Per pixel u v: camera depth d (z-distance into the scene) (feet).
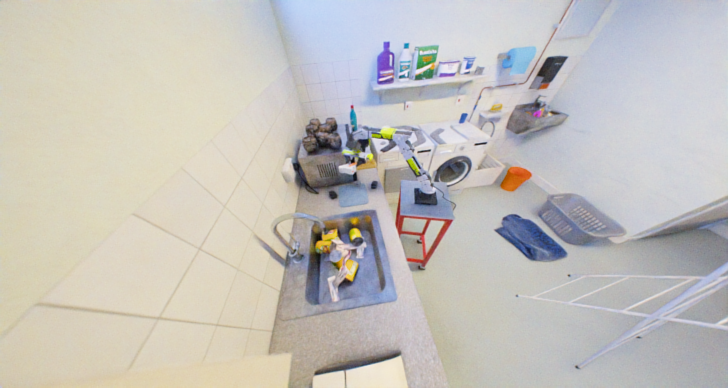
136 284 0.945
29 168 0.682
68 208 0.759
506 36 5.040
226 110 1.896
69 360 0.705
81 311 0.753
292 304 2.299
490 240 5.957
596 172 5.827
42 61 0.750
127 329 0.884
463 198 7.414
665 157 4.514
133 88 1.068
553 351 3.929
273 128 3.076
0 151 0.630
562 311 4.437
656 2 4.314
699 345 3.850
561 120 6.246
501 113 6.421
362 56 4.909
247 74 2.459
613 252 5.407
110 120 0.940
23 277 0.637
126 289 0.903
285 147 3.527
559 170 6.853
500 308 4.565
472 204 7.146
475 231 6.243
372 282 2.960
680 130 4.256
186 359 1.134
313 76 5.097
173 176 1.227
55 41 0.794
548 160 7.180
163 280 1.073
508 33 4.994
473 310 4.572
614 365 3.718
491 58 5.407
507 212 6.748
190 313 1.201
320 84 5.274
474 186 7.780
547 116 6.141
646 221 4.965
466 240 6.014
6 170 0.636
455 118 6.774
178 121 1.326
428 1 4.283
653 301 4.464
